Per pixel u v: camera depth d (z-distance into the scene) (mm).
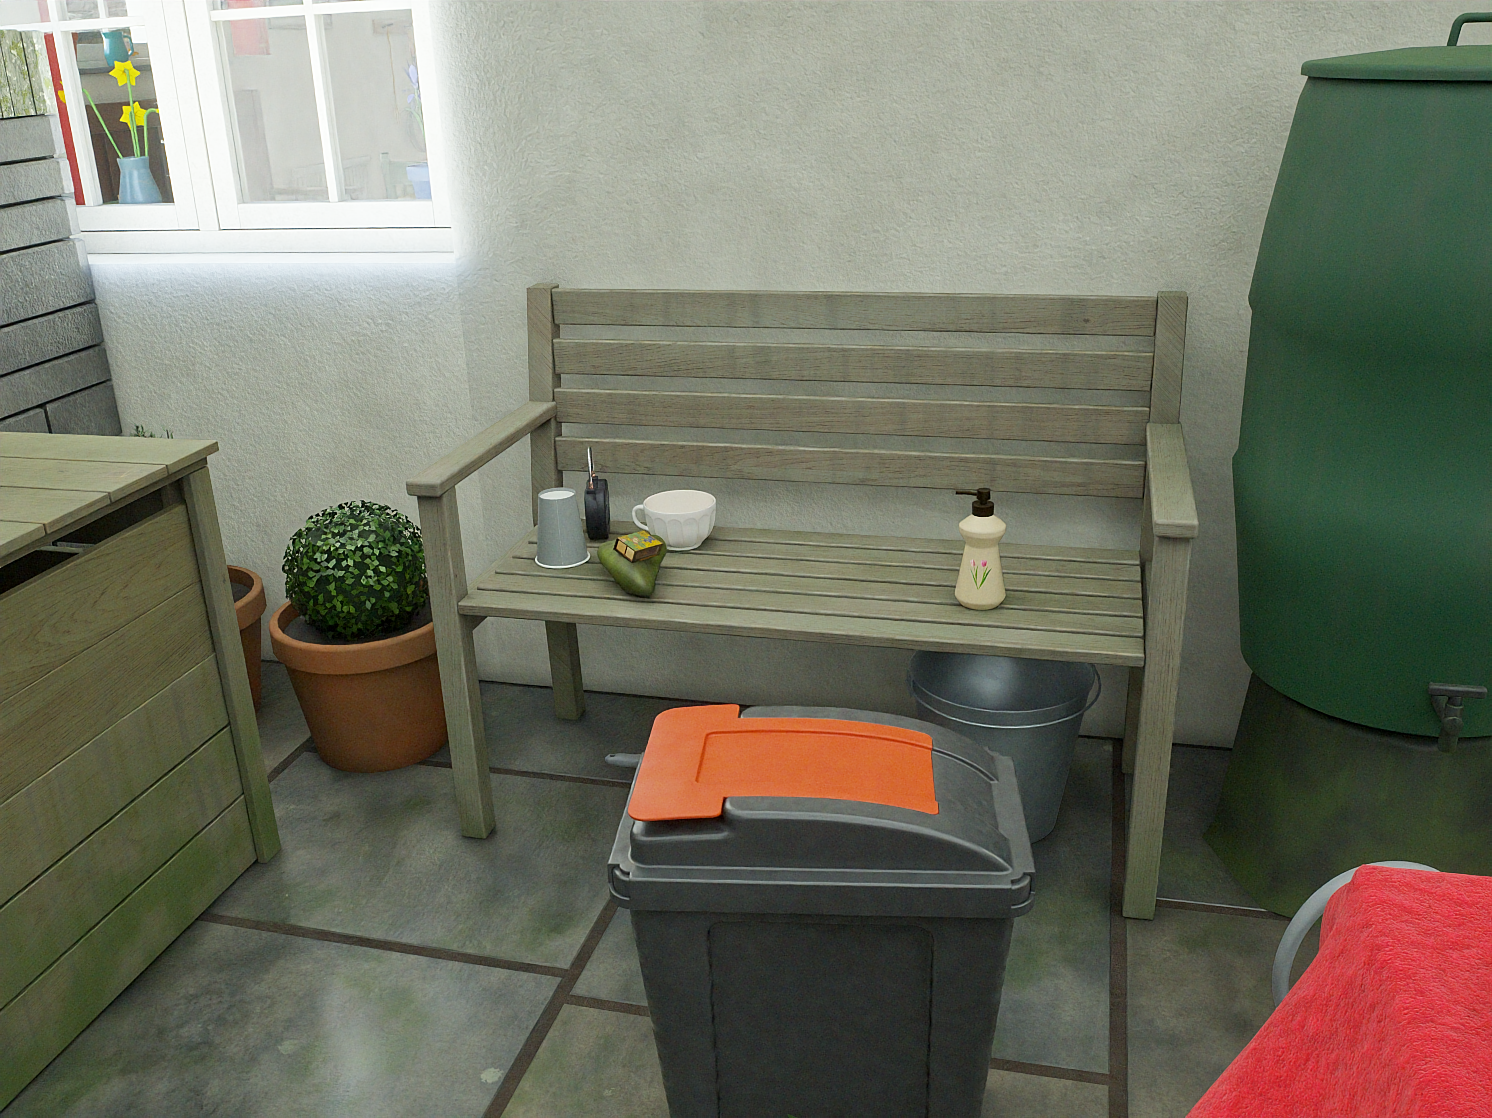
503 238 2369
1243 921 1909
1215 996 1763
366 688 2303
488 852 2147
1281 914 1919
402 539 2330
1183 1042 1685
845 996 1387
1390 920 701
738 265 2278
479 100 2287
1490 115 1457
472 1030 1755
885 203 2177
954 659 2225
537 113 2270
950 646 1842
